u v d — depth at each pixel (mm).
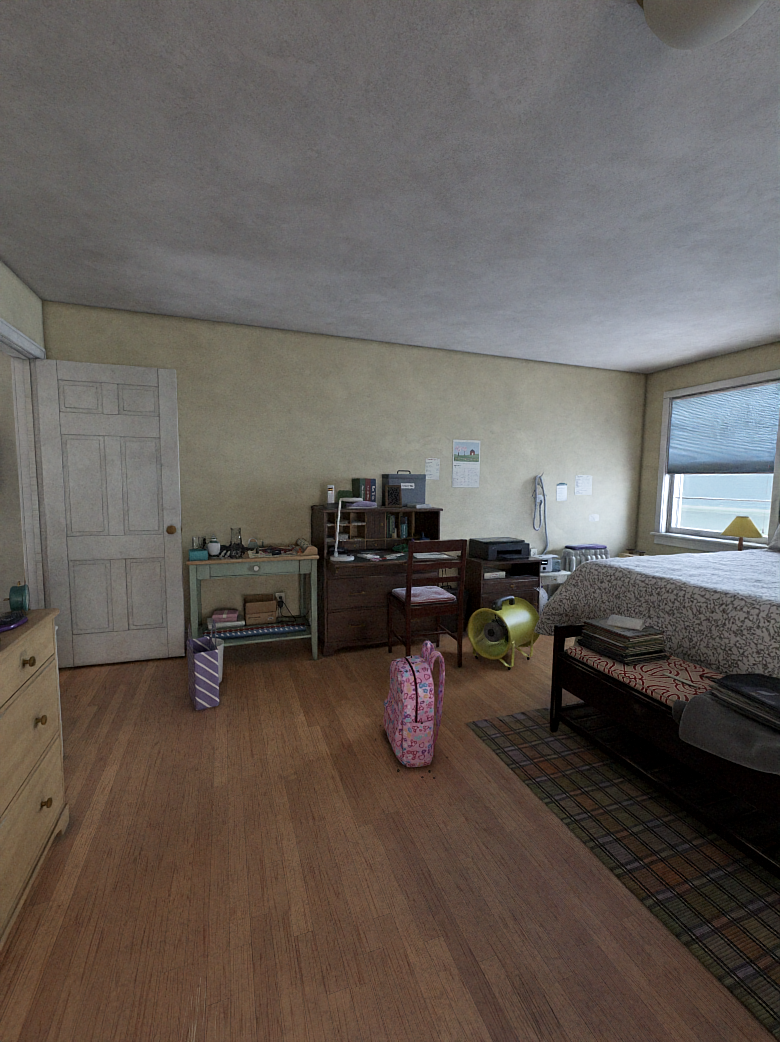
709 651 2107
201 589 3507
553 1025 1091
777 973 1206
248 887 1450
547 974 1204
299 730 2362
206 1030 1073
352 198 1878
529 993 1159
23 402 2897
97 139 1567
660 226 2056
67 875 1486
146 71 1303
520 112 1431
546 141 1552
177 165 1692
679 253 2294
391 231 2123
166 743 2233
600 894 1440
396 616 3532
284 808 1801
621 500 4865
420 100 1391
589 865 1549
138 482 3110
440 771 2042
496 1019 1102
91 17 1151
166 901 1399
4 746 1253
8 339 2508
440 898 1420
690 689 1803
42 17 1153
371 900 1411
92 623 3105
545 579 4203
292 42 1211
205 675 2557
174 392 3123
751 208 1914
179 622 3274
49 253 2370
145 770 2025
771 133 1505
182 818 1741
